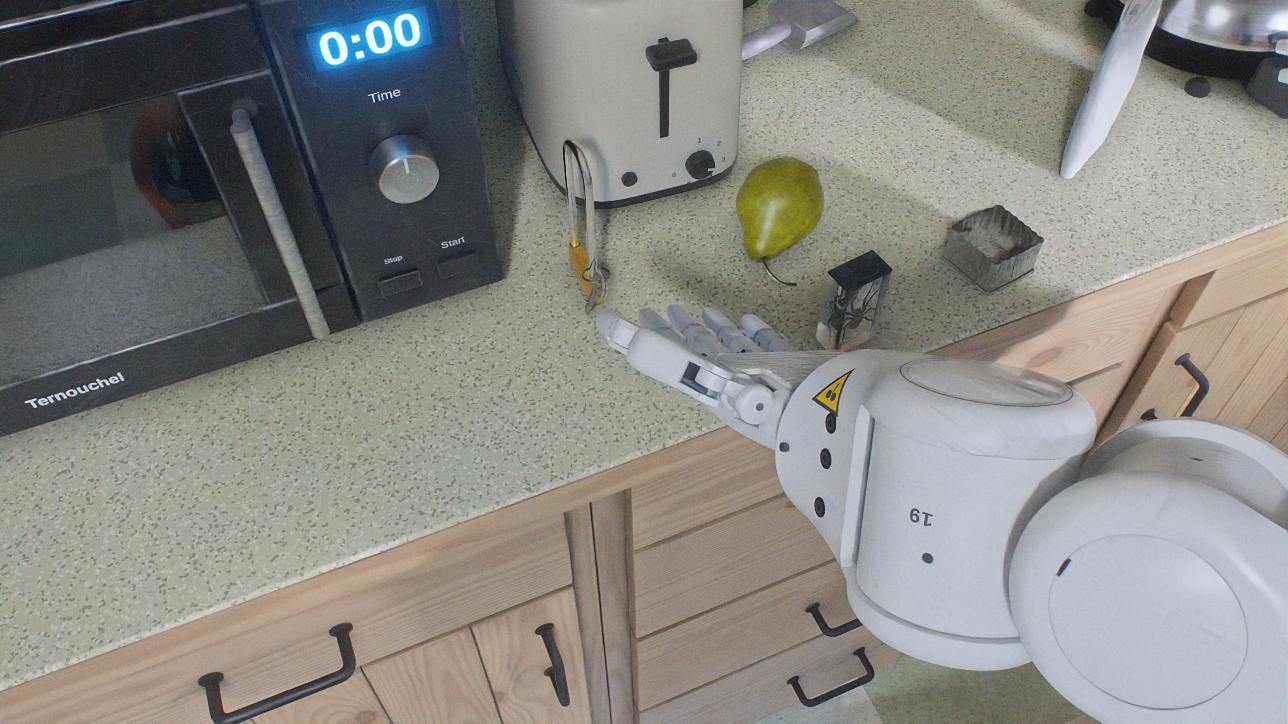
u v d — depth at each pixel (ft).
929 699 5.057
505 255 2.784
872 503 1.253
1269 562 0.955
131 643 2.131
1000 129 3.081
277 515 2.301
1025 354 2.995
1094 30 3.379
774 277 2.696
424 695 3.055
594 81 2.537
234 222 2.202
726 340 1.926
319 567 2.222
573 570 3.000
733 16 2.552
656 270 2.745
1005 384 1.218
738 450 2.732
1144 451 1.191
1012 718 4.996
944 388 1.186
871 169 2.979
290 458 2.393
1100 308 2.774
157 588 2.196
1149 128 3.077
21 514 2.309
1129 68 2.766
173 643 2.184
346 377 2.536
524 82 2.890
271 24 1.916
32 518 2.303
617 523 2.899
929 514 1.173
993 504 1.145
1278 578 0.950
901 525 1.202
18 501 2.330
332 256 2.376
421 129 2.218
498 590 2.767
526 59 2.771
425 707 3.118
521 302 2.680
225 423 2.455
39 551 2.252
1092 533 1.032
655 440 2.413
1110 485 1.033
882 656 4.639
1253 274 3.223
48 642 2.124
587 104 2.590
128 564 2.231
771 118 3.123
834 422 1.344
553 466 2.372
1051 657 1.078
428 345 2.595
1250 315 3.455
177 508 2.315
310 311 2.273
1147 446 1.211
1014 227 2.711
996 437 1.118
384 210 2.338
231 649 2.455
